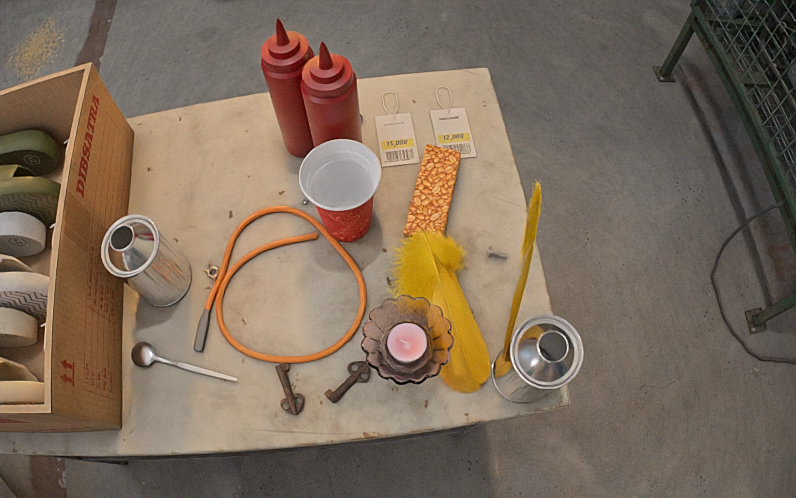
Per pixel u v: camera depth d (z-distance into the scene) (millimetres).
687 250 1433
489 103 694
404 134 674
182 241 626
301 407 551
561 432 1260
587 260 1426
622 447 1239
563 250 1437
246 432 545
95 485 1206
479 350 560
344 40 1721
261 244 623
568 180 1517
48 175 658
